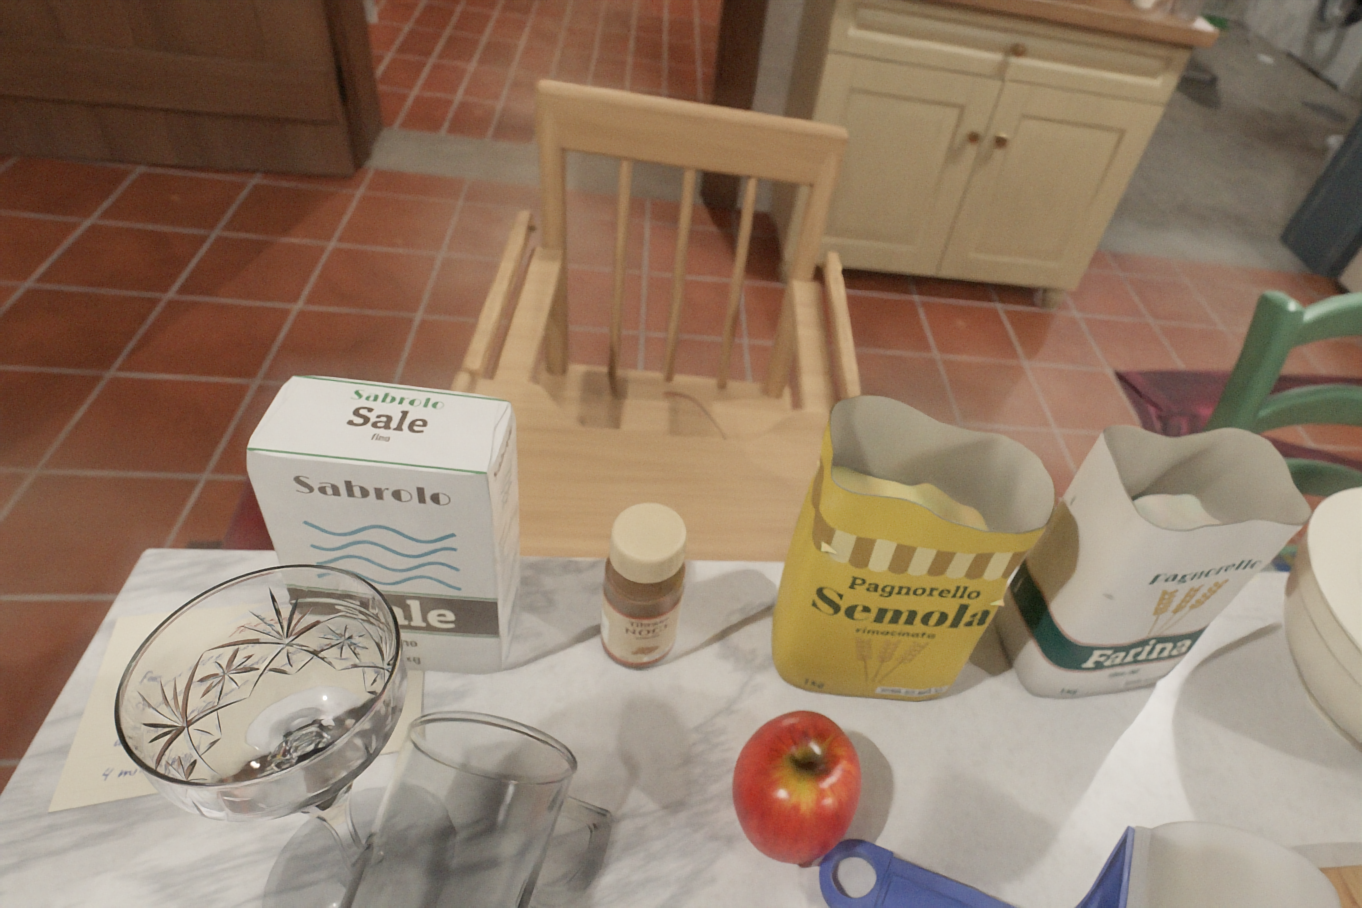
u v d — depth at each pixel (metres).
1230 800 0.490
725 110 0.873
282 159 2.205
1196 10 1.895
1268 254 3.073
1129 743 0.504
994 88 1.963
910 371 2.139
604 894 0.392
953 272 2.320
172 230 1.986
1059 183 2.163
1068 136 2.074
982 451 0.447
